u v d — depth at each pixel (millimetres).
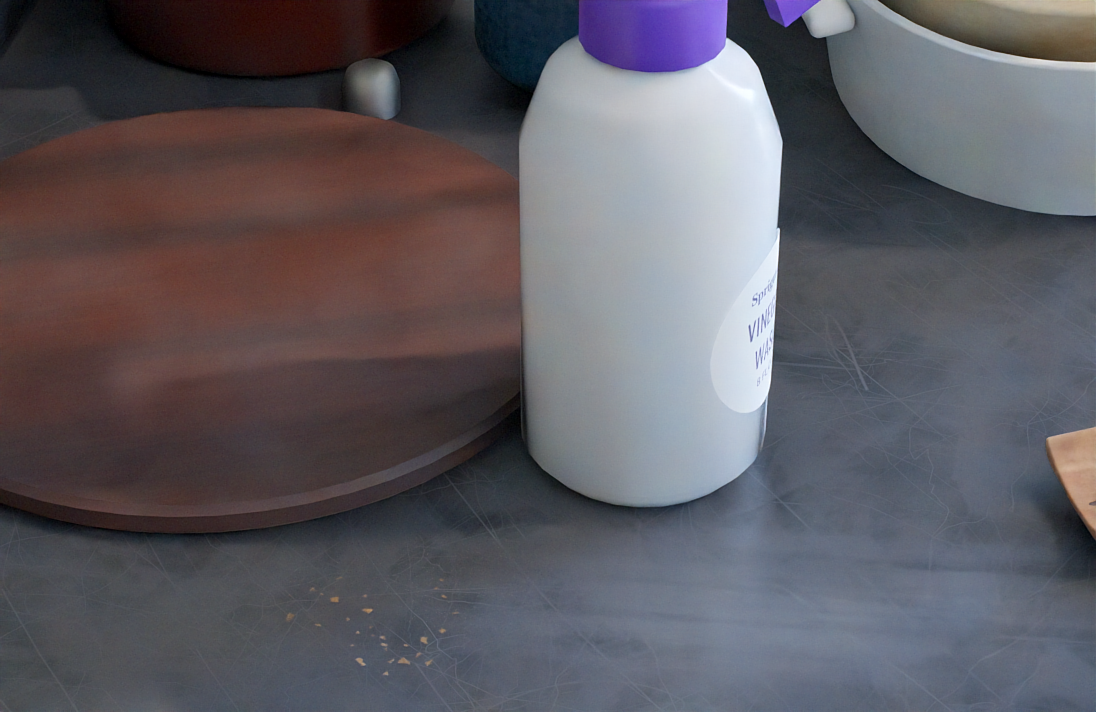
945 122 728
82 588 600
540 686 572
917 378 670
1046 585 600
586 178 572
